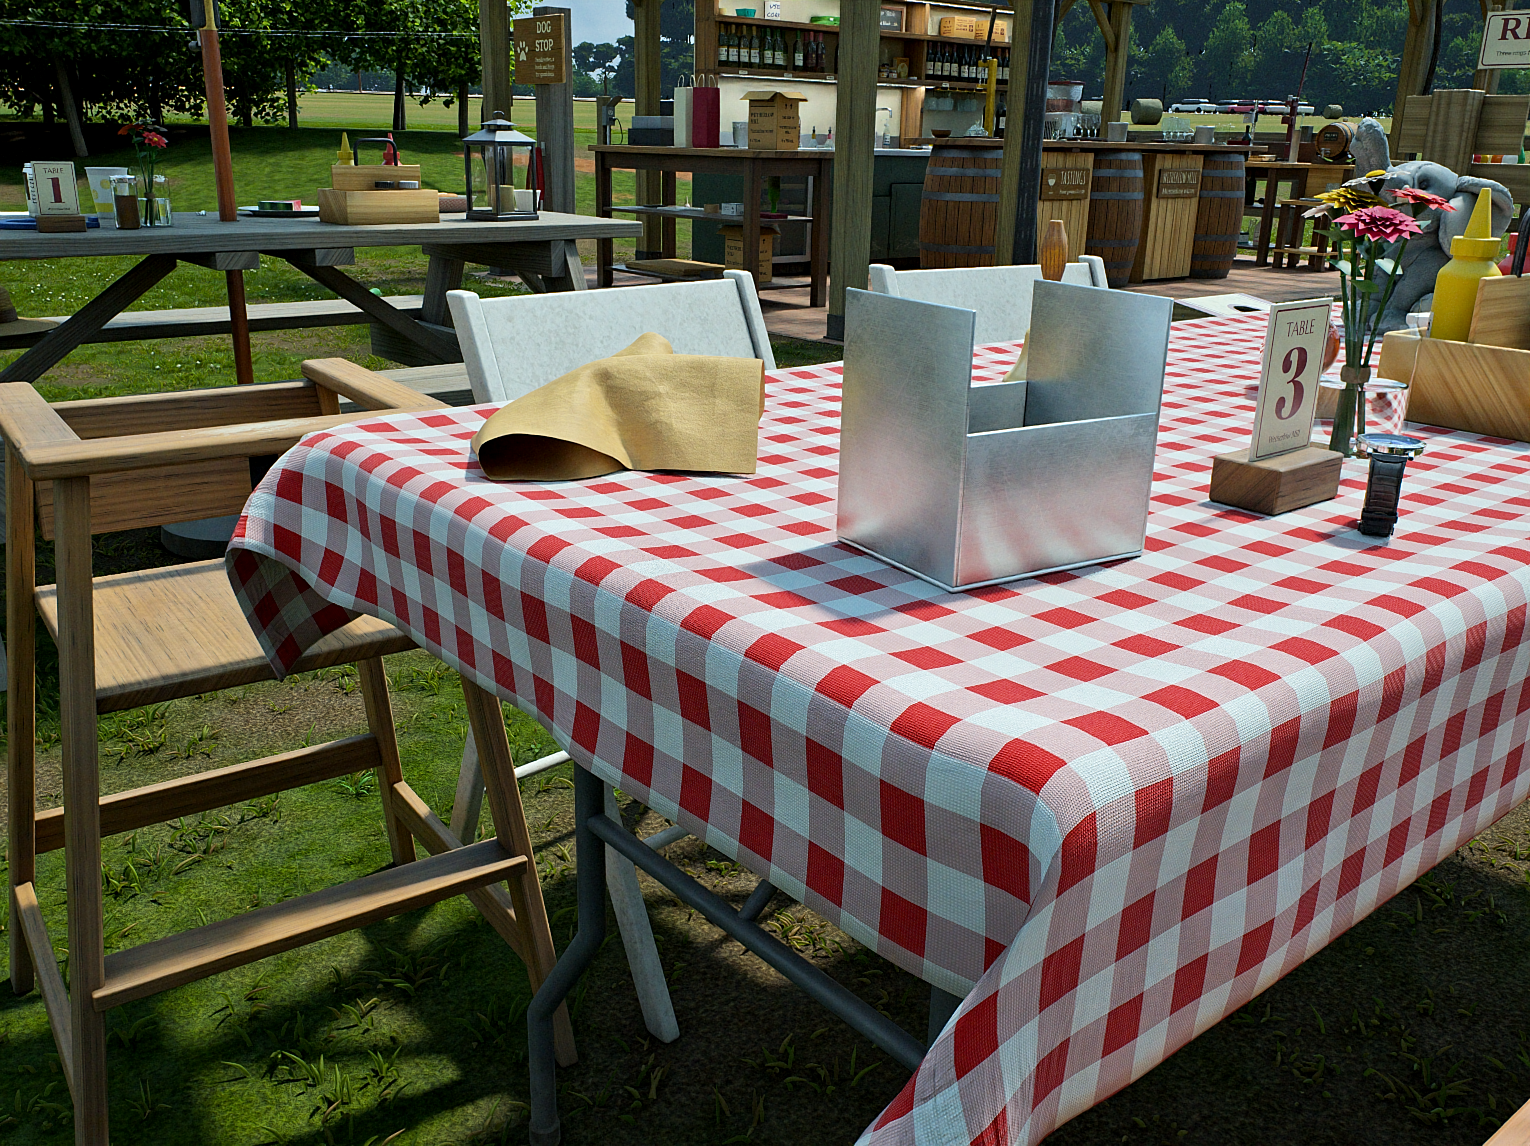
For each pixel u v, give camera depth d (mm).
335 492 968
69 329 2839
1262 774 570
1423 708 672
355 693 2342
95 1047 1125
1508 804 805
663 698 670
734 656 615
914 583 707
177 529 3090
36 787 1985
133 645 1215
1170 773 518
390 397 1273
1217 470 875
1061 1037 519
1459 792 743
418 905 1274
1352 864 668
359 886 1280
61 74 12285
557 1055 1412
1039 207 8628
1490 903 1766
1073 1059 532
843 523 768
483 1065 1416
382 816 1925
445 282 3710
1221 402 1230
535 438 971
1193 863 554
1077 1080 540
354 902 1253
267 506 994
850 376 740
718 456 919
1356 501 893
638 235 3307
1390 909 1747
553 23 4032
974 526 684
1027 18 6808
